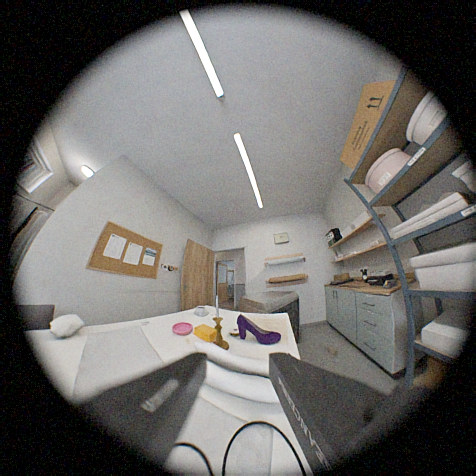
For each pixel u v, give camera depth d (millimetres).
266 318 552
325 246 1611
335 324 758
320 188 1277
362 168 312
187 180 1147
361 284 578
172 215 1409
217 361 146
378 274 372
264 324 458
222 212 2101
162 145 508
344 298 722
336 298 864
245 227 2496
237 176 1240
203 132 541
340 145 477
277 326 410
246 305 998
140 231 798
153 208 997
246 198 1727
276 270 1840
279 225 2188
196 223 2120
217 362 144
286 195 1604
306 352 576
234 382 76
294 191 1479
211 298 1978
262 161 989
